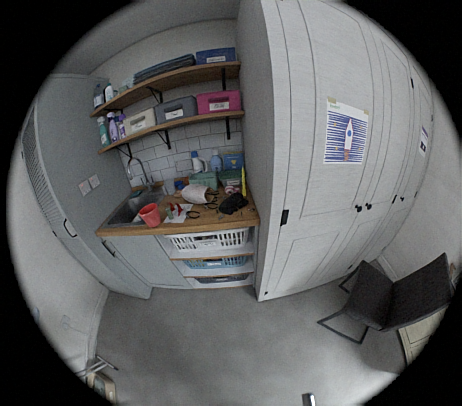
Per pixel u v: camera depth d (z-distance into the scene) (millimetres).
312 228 509
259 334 764
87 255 562
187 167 1028
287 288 903
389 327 213
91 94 334
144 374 321
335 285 995
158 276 938
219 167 971
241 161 941
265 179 447
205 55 418
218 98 563
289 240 534
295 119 274
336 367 334
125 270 813
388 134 267
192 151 904
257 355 610
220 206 674
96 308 643
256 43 201
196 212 689
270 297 990
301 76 203
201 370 492
